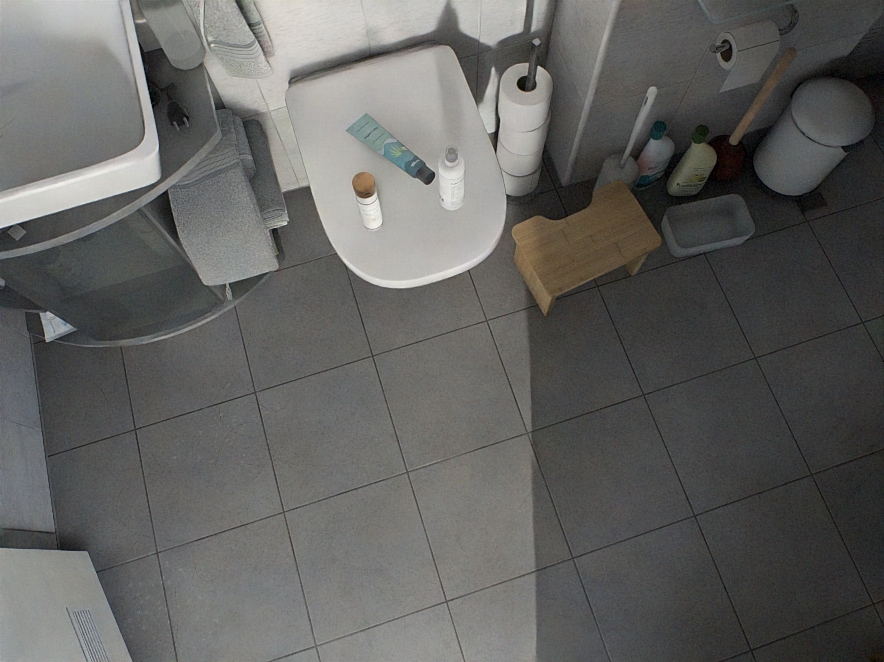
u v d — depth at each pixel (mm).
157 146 889
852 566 1532
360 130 1375
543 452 1626
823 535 1555
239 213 1396
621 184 1646
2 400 1529
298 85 1421
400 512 1587
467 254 1294
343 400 1674
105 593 1538
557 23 1547
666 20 1336
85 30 1028
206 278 1456
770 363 1688
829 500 1580
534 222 1616
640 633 1495
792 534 1557
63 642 1278
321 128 1386
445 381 1686
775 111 1836
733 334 1714
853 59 1822
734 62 1343
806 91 1615
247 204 1394
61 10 1009
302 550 1563
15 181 980
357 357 1709
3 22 999
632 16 1294
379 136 1360
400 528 1575
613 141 1714
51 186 873
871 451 1615
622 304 1744
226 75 1412
